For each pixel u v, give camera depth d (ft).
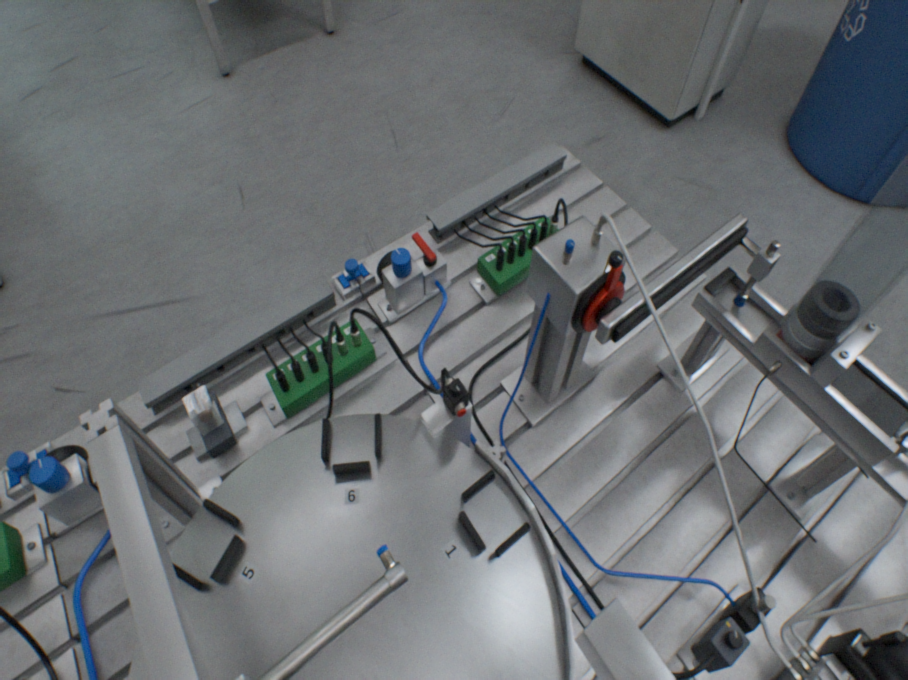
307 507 1.406
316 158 6.712
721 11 5.945
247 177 6.530
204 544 1.356
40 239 5.995
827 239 5.999
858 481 1.785
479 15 8.532
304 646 1.084
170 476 1.498
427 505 1.410
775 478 1.770
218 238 6.002
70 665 1.506
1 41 8.136
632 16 6.599
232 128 7.030
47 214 6.201
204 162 6.677
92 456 1.218
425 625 1.260
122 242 5.972
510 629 1.256
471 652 1.231
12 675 1.493
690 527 1.707
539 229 2.252
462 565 1.331
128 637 1.543
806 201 6.319
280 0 8.784
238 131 6.997
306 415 1.914
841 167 6.194
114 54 7.949
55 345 5.256
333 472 1.456
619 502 1.750
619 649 0.801
